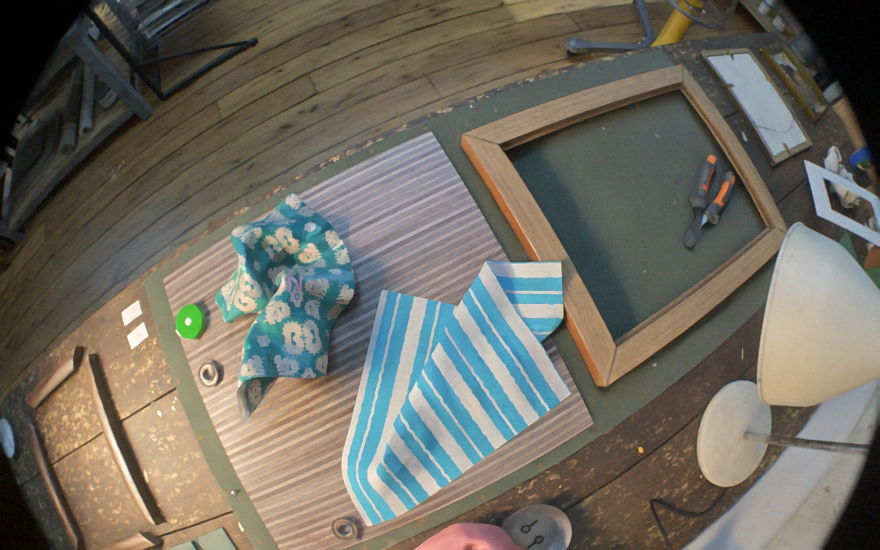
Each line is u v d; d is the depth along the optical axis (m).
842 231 0.555
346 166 0.549
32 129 1.448
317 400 0.495
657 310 0.519
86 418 0.486
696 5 1.120
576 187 0.546
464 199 0.538
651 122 0.570
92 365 0.486
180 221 1.485
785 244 0.214
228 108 1.577
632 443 0.493
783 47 0.629
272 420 0.490
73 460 0.472
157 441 0.486
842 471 0.304
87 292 1.433
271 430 0.487
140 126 1.578
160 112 1.588
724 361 0.511
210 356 0.502
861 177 0.586
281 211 0.531
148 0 1.295
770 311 0.214
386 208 0.535
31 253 1.469
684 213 0.544
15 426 0.473
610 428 0.493
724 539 0.432
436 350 0.491
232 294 0.494
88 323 0.513
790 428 0.490
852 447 0.238
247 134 1.550
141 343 0.510
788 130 0.564
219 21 1.694
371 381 0.498
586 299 0.485
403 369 0.501
